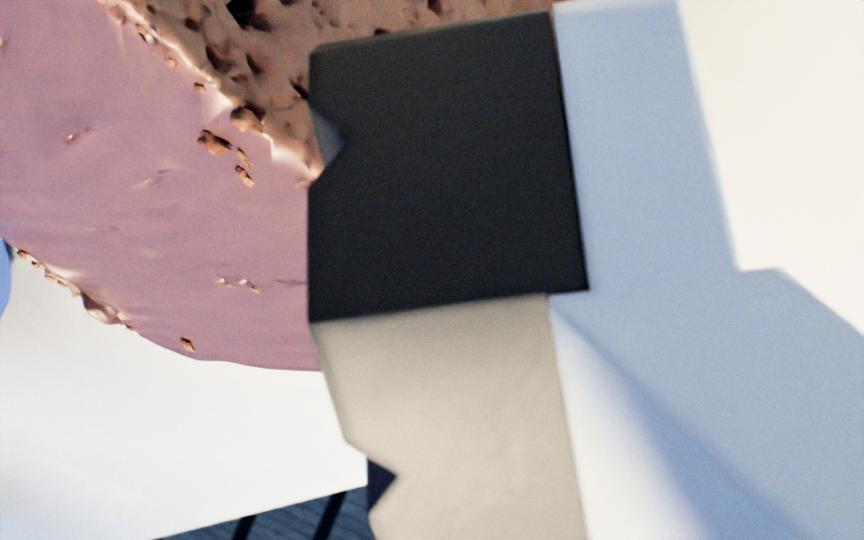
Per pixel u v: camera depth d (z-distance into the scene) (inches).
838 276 5.93
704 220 2.36
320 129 2.67
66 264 5.47
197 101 4.00
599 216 2.39
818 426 2.07
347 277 2.40
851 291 5.99
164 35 3.79
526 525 2.70
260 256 4.75
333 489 11.37
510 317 2.36
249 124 3.97
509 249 2.39
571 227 2.39
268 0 4.00
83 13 3.82
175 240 4.90
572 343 2.30
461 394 2.47
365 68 2.69
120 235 5.03
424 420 2.51
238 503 12.70
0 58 4.22
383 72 2.68
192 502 13.29
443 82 2.64
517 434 2.54
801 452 2.05
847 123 5.04
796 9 4.62
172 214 4.71
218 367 9.71
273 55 4.01
